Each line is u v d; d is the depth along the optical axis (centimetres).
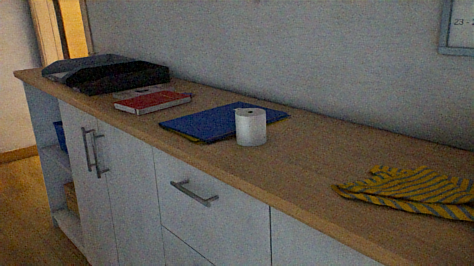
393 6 111.7
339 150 107.9
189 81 191.3
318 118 132.9
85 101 165.5
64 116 187.3
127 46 234.3
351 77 126.4
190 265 127.6
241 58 162.8
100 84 173.9
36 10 337.9
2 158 359.7
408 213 78.7
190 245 124.6
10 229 262.9
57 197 258.4
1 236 256.2
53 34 348.6
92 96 172.5
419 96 111.9
